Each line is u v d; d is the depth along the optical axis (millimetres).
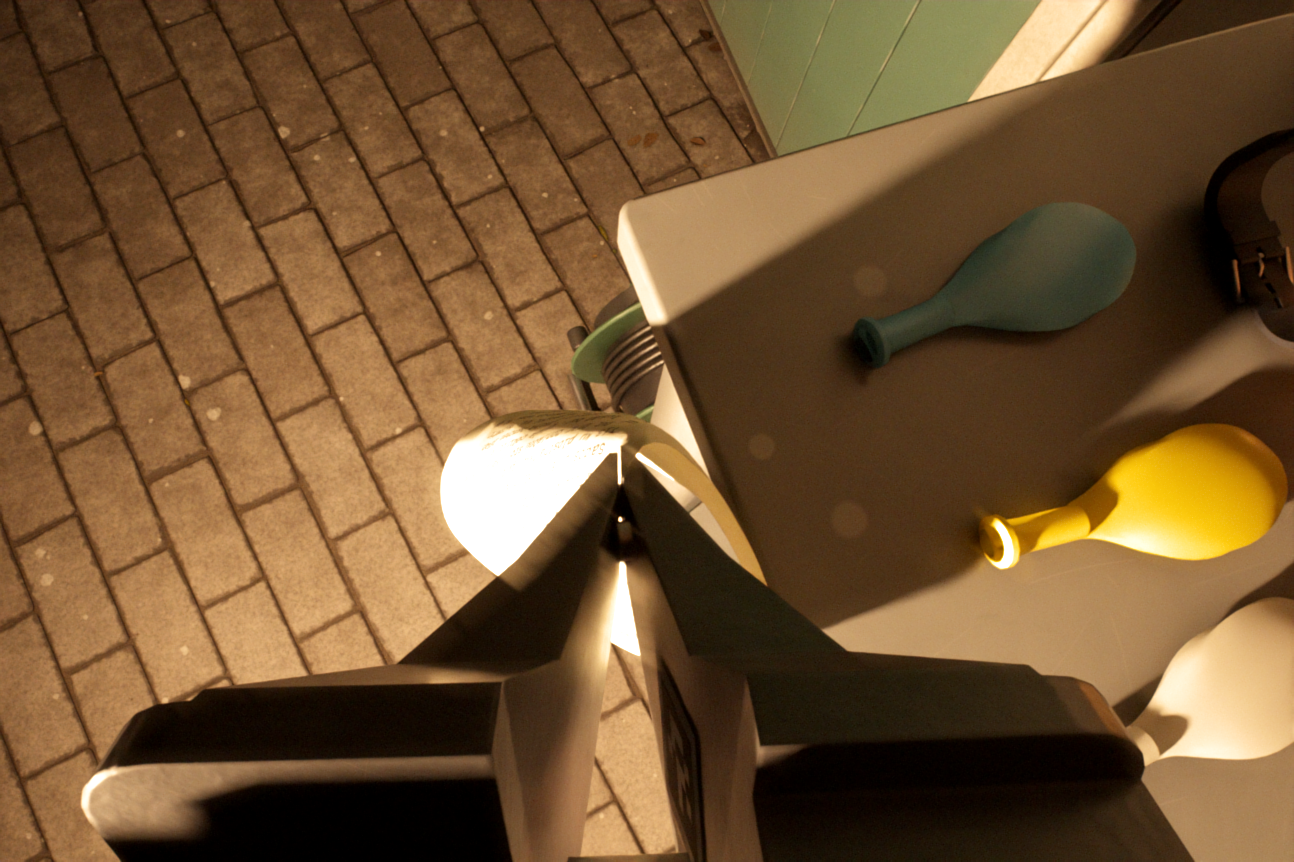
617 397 862
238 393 1022
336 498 1005
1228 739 219
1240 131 279
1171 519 231
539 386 1062
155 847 51
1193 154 274
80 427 994
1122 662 232
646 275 246
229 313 1045
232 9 1144
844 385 243
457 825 51
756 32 1082
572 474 148
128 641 948
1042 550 237
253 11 1147
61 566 956
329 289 1064
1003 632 231
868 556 232
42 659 931
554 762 74
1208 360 257
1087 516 232
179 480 991
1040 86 275
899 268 254
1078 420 248
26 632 935
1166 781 225
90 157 1074
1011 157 267
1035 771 51
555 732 73
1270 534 245
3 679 921
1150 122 276
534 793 65
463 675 57
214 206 1075
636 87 1177
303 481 1009
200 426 1009
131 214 1062
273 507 995
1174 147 274
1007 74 650
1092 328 255
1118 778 52
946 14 707
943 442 242
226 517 987
